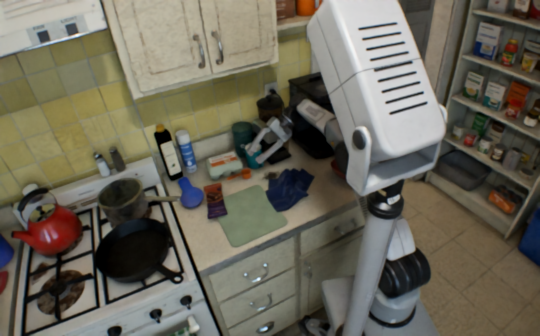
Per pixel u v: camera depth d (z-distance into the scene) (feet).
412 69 1.333
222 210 3.785
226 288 3.707
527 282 5.613
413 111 1.305
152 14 2.610
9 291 3.078
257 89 4.698
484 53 5.880
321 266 4.514
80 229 3.693
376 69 1.284
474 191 7.286
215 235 3.572
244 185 4.251
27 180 3.790
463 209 7.408
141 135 4.236
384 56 1.303
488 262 6.131
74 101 3.600
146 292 3.067
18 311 2.913
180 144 4.281
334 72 1.428
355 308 2.263
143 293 3.059
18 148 3.543
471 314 5.304
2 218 3.806
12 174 3.661
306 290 4.707
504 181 7.058
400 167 1.518
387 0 1.353
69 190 3.921
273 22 3.229
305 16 3.900
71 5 2.014
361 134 1.277
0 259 3.304
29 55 3.115
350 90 1.352
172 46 2.834
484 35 5.737
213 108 4.532
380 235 1.713
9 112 3.300
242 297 3.978
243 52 3.180
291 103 3.800
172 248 3.548
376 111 1.263
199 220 3.785
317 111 3.362
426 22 11.729
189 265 3.303
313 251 4.241
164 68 2.907
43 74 3.283
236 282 3.735
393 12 1.352
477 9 5.574
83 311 2.908
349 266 4.959
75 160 3.975
